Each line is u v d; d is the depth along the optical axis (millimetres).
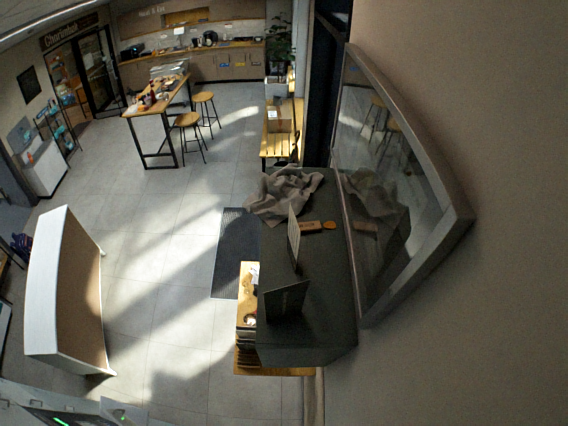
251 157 3587
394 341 425
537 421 74
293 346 635
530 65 117
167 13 4205
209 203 3056
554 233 118
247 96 4803
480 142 223
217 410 1659
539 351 107
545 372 91
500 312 176
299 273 775
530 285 141
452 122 275
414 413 284
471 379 190
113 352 1873
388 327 464
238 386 1814
